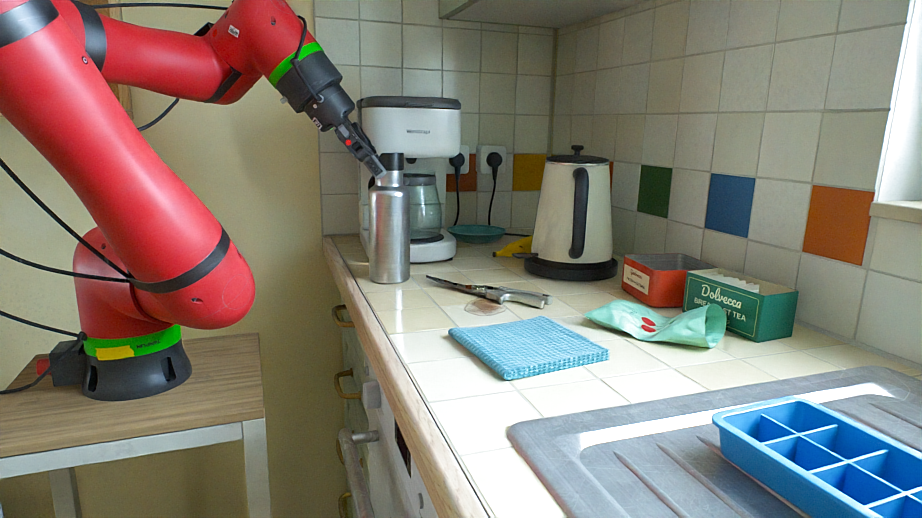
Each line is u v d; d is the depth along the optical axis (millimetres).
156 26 1190
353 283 997
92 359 855
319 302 1435
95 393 853
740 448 469
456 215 1494
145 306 785
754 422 508
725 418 494
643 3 1136
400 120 1059
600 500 427
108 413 817
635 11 1162
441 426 533
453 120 1092
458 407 568
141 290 774
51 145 590
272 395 1450
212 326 783
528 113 1496
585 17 1301
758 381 642
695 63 1010
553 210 1046
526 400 588
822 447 456
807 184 814
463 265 1143
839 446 491
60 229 1216
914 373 673
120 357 849
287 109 1309
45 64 548
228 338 1108
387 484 852
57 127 578
